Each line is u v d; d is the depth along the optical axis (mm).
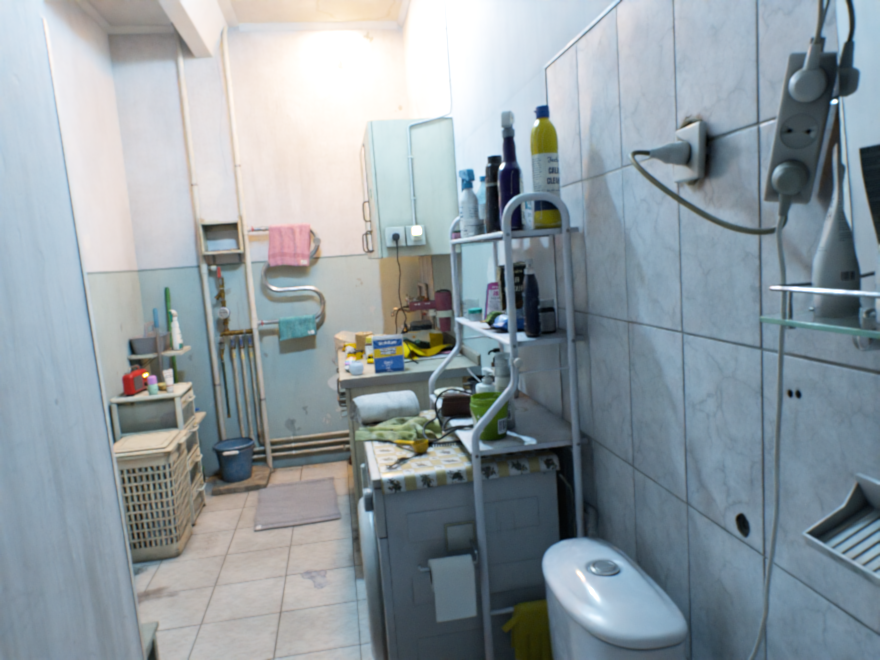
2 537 1186
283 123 4148
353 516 3457
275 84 4115
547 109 1473
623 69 1218
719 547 1041
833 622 802
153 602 2705
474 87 2423
